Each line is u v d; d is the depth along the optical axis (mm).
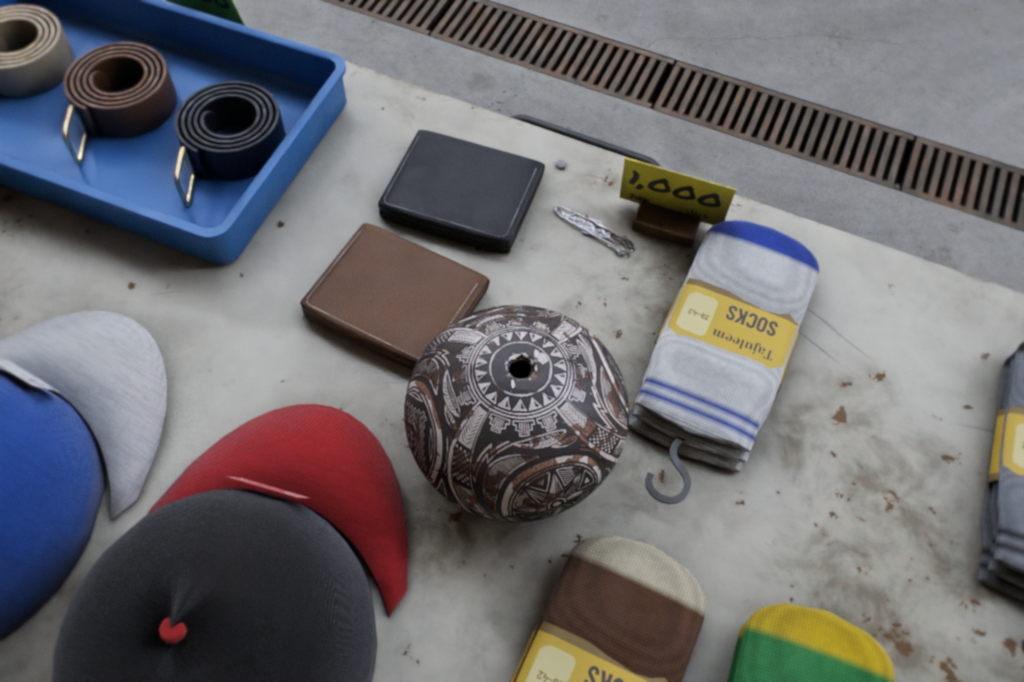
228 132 760
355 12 1941
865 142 1773
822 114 1810
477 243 702
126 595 461
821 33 1935
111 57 758
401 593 561
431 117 779
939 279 700
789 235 720
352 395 637
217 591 458
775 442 625
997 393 648
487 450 505
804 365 657
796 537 589
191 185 724
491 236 691
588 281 693
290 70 780
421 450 529
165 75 748
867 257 710
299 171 745
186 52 809
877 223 1666
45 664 539
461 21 1948
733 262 669
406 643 550
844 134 1855
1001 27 1956
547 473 507
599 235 713
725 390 613
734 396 611
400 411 632
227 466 590
